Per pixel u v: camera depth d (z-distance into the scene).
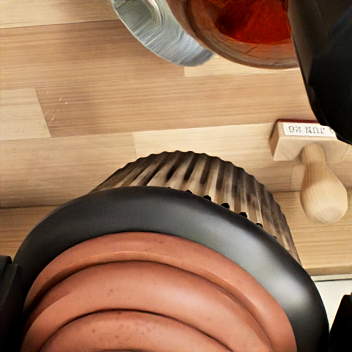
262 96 0.356
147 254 0.093
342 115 0.072
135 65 0.334
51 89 0.347
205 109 0.364
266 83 0.348
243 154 0.400
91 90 0.349
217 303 0.089
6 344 0.093
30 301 0.102
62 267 0.098
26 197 0.432
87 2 0.300
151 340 0.086
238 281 0.094
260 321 0.096
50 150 0.391
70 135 0.380
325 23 0.065
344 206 0.331
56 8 0.302
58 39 0.318
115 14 0.306
